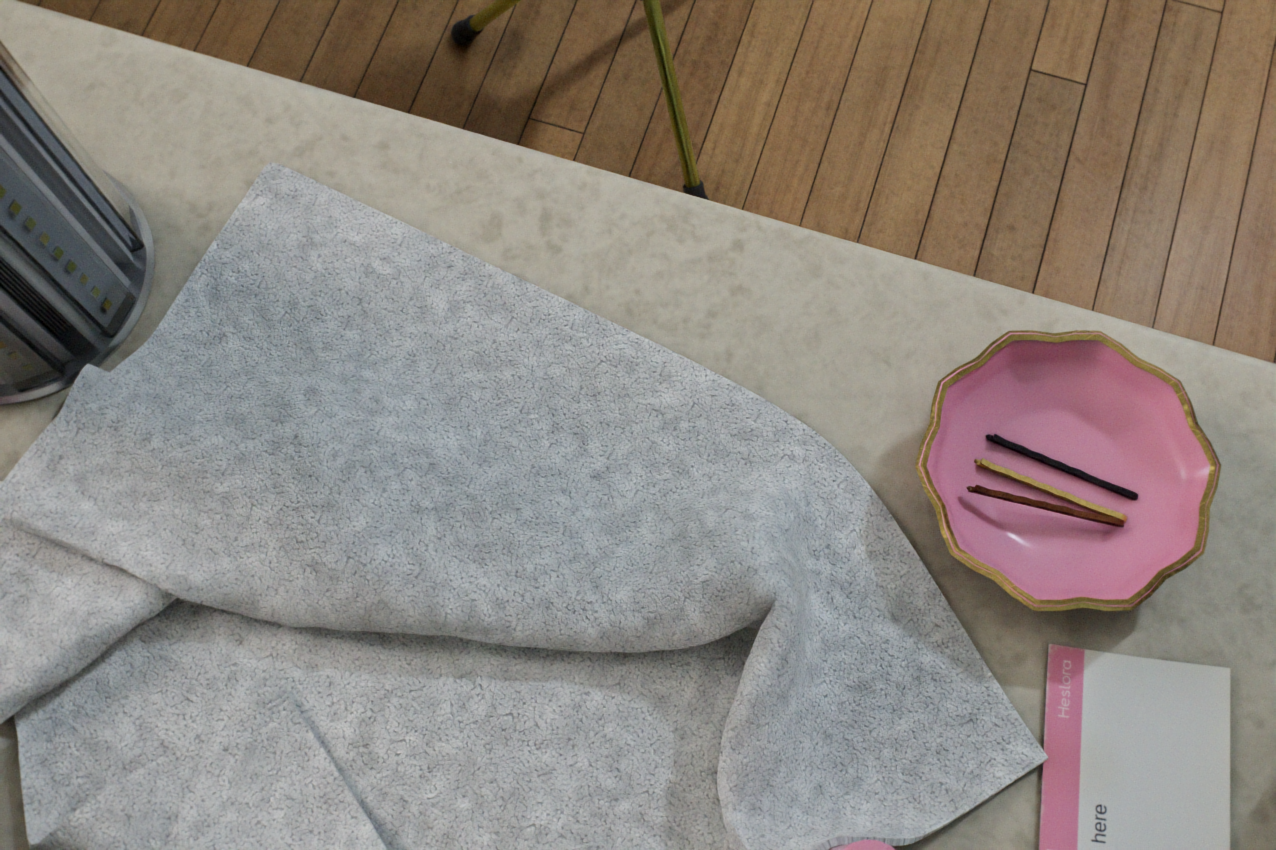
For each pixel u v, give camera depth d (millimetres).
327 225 461
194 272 455
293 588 406
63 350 437
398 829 398
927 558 428
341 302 452
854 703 411
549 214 466
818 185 1326
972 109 1356
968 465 430
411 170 471
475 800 400
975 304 457
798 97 1358
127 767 403
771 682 387
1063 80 1368
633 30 1382
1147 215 1319
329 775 400
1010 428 437
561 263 460
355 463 415
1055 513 428
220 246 458
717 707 410
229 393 432
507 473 428
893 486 436
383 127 477
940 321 455
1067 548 424
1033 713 413
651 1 1188
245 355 443
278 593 407
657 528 421
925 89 1363
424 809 399
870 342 452
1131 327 455
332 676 412
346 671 412
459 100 1353
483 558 410
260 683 411
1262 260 1305
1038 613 423
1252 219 1319
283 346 445
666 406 441
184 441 419
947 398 427
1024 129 1349
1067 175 1333
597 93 1358
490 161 473
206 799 397
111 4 1386
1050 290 1292
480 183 470
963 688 413
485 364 445
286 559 407
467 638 409
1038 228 1313
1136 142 1345
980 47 1380
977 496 428
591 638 406
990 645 419
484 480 424
